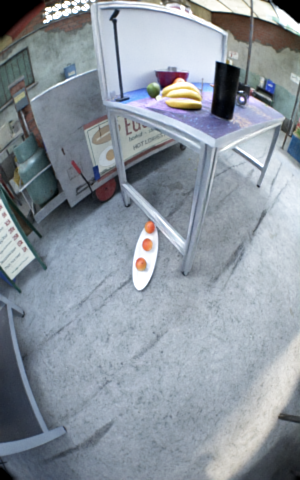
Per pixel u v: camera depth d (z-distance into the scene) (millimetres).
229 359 790
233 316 912
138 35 521
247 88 811
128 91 783
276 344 779
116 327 918
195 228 701
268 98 2464
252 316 896
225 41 754
